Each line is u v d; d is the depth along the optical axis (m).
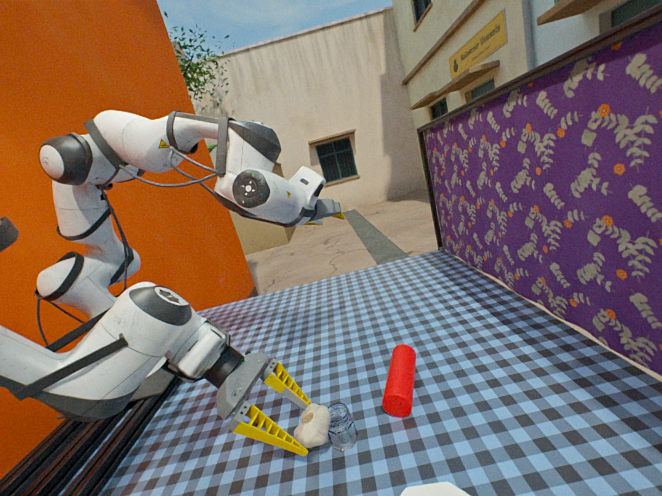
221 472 0.551
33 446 0.893
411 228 5.181
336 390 0.681
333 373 0.742
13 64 1.155
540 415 0.498
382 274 1.301
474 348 0.696
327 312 1.081
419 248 4.008
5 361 0.313
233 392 0.453
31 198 1.087
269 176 0.524
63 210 0.729
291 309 1.191
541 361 0.608
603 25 3.105
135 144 0.609
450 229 1.270
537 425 0.483
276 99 8.798
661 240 0.452
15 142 1.082
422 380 0.642
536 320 0.735
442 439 0.502
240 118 8.879
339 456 0.521
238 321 1.213
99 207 0.767
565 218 0.629
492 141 0.803
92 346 0.370
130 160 0.632
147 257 1.655
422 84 7.734
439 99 7.023
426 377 0.647
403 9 7.687
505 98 0.715
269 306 1.283
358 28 8.454
